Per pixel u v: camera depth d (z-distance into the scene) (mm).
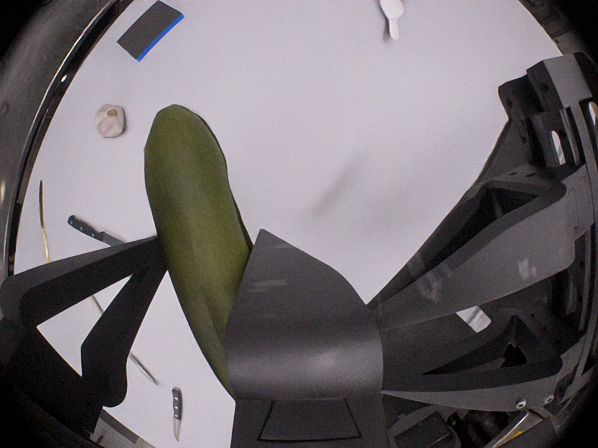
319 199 362
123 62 328
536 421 484
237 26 324
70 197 361
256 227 367
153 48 326
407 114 344
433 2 309
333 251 371
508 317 84
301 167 356
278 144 352
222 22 323
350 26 324
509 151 322
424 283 64
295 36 328
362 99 342
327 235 368
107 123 296
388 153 353
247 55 333
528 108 57
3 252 379
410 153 352
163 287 381
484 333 84
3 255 380
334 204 363
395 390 79
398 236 368
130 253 75
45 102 339
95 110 340
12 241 436
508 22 302
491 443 507
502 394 53
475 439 955
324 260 373
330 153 353
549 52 303
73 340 406
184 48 329
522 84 55
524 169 65
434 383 73
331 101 343
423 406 297
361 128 348
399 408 317
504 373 58
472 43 320
